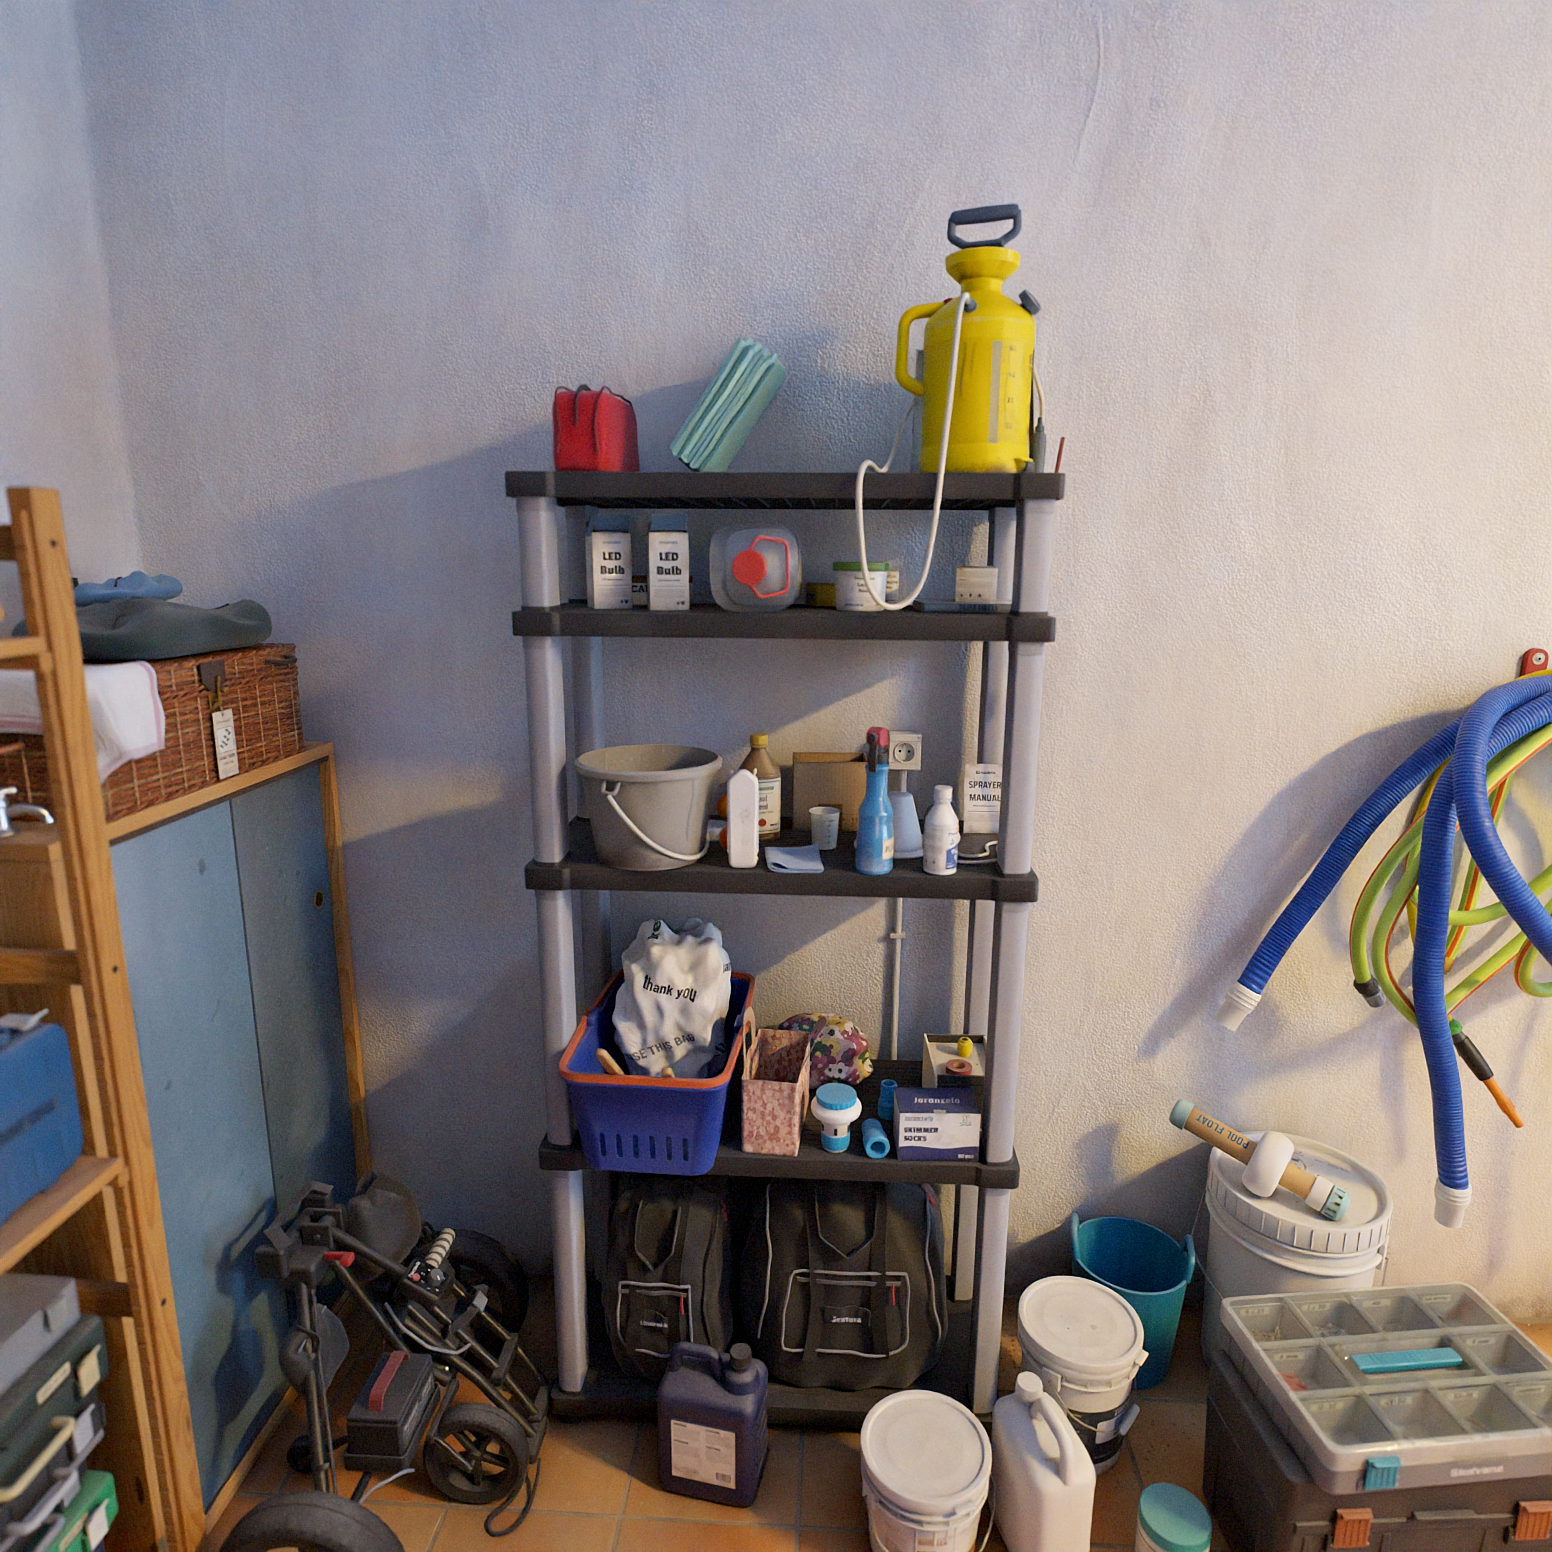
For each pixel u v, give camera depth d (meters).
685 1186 1.996
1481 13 1.749
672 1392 1.799
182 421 2.024
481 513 2.032
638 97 1.848
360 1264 1.869
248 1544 1.470
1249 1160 2.000
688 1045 1.918
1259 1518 1.632
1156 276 1.865
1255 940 2.129
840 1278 1.914
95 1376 1.376
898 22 1.790
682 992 1.880
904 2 1.785
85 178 1.928
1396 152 1.798
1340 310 1.858
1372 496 1.923
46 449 1.847
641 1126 1.743
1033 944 2.156
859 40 1.800
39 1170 1.261
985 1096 1.840
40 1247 1.506
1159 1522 1.666
